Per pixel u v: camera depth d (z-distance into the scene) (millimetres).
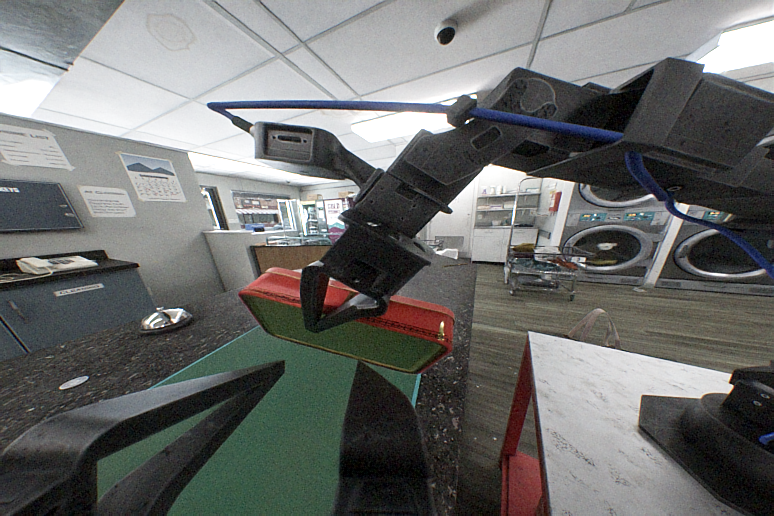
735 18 1103
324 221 5342
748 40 1157
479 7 997
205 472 190
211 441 76
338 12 1002
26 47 960
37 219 1242
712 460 264
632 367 433
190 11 975
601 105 100
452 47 1231
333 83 1527
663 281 2363
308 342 213
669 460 272
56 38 917
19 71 1104
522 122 88
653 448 286
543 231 2994
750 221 164
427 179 117
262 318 189
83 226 1388
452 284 684
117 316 1279
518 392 615
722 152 90
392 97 1735
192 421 239
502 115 88
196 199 1982
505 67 1419
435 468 190
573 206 2478
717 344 1398
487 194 3591
